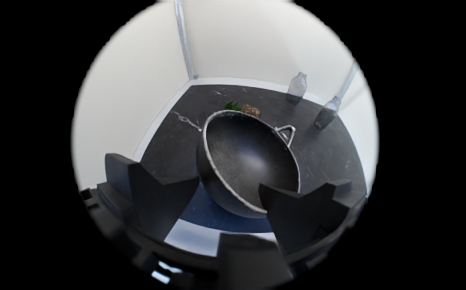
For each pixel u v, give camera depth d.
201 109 0.337
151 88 0.273
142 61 0.183
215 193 0.081
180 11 0.154
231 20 0.228
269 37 0.270
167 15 0.134
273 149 0.203
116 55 0.082
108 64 0.074
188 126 0.293
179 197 0.059
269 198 0.069
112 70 0.096
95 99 0.078
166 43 0.239
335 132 0.264
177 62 0.366
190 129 0.285
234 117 0.186
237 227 0.144
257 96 0.380
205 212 0.163
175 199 0.054
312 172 0.191
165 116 0.331
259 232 0.133
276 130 0.192
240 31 0.276
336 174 0.170
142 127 0.273
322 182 0.169
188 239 0.127
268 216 0.062
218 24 0.252
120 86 0.145
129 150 0.223
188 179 0.072
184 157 0.234
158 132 0.287
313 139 0.249
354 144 0.217
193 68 0.485
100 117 0.107
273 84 0.470
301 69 0.353
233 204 0.071
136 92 0.212
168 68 0.323
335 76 0.262
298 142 0.246
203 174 0.089
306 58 0.286
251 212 0.068
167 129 0.291
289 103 0.359
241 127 0.211
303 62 0.314
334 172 0.175
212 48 0.374
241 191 0.162
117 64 0.102
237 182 0.176
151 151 0.246
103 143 0.125
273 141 0.200
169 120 0.316
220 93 0.398
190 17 0.206
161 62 0.269
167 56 0.285
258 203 0.136
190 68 0.461
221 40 0.331
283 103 0.356
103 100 0.104
